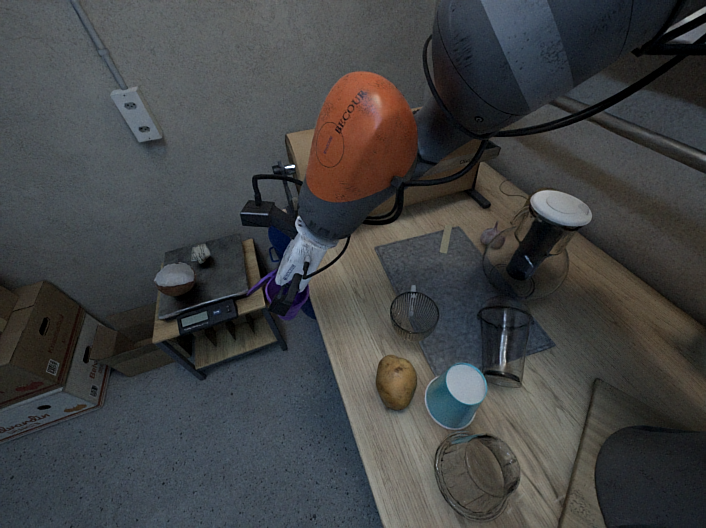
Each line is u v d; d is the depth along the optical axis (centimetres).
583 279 68.1
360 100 29.9
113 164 105.9
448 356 56.5
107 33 83.0
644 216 65.1
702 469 31.9
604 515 39.5
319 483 113.3
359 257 75.5
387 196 37.8
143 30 85.2
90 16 79.7
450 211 86.5
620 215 69.6
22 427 123.5
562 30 20.1
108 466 119.7
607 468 41.5
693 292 60.8
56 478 117.6
